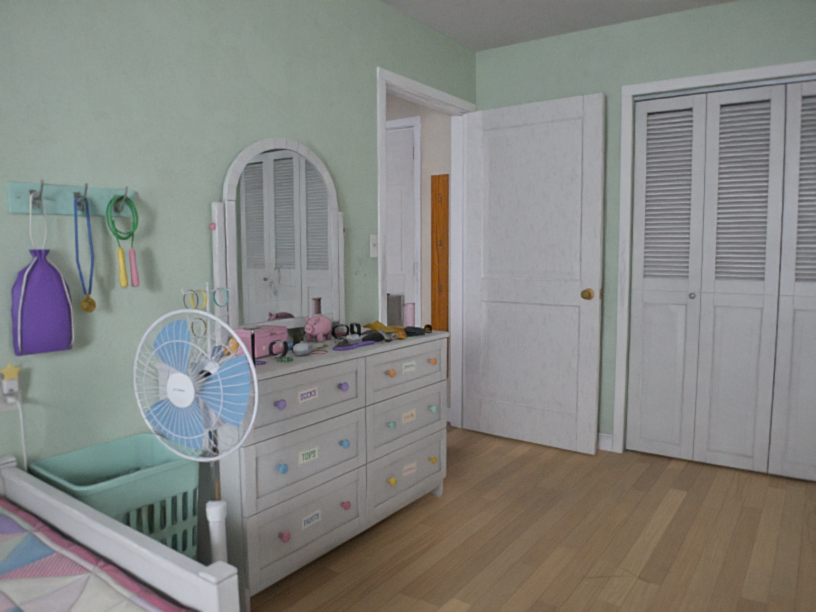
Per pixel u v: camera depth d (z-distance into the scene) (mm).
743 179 3018
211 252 2254
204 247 2228
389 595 2033
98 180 1884
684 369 3259
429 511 2701
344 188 2848
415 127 4088
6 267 1676
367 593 2045
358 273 2965
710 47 3018
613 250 3398
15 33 1653
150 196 2036
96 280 1897
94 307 1834
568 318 3426
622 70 3284
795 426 2964
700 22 3033
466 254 3806
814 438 2917
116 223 1942
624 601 1976
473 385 3849
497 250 3671
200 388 1319
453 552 2328
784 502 2723
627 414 3459
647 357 3372
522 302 3594
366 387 2317
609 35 3308
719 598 1974
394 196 4255
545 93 3553
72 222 1824
